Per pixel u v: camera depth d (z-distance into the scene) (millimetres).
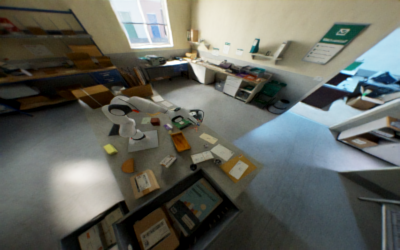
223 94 3485
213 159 1047
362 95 3057
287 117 2757
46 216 1194
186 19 3094
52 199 1305
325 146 2125
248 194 1451
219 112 2764
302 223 1262
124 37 2628
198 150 1112
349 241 1173
